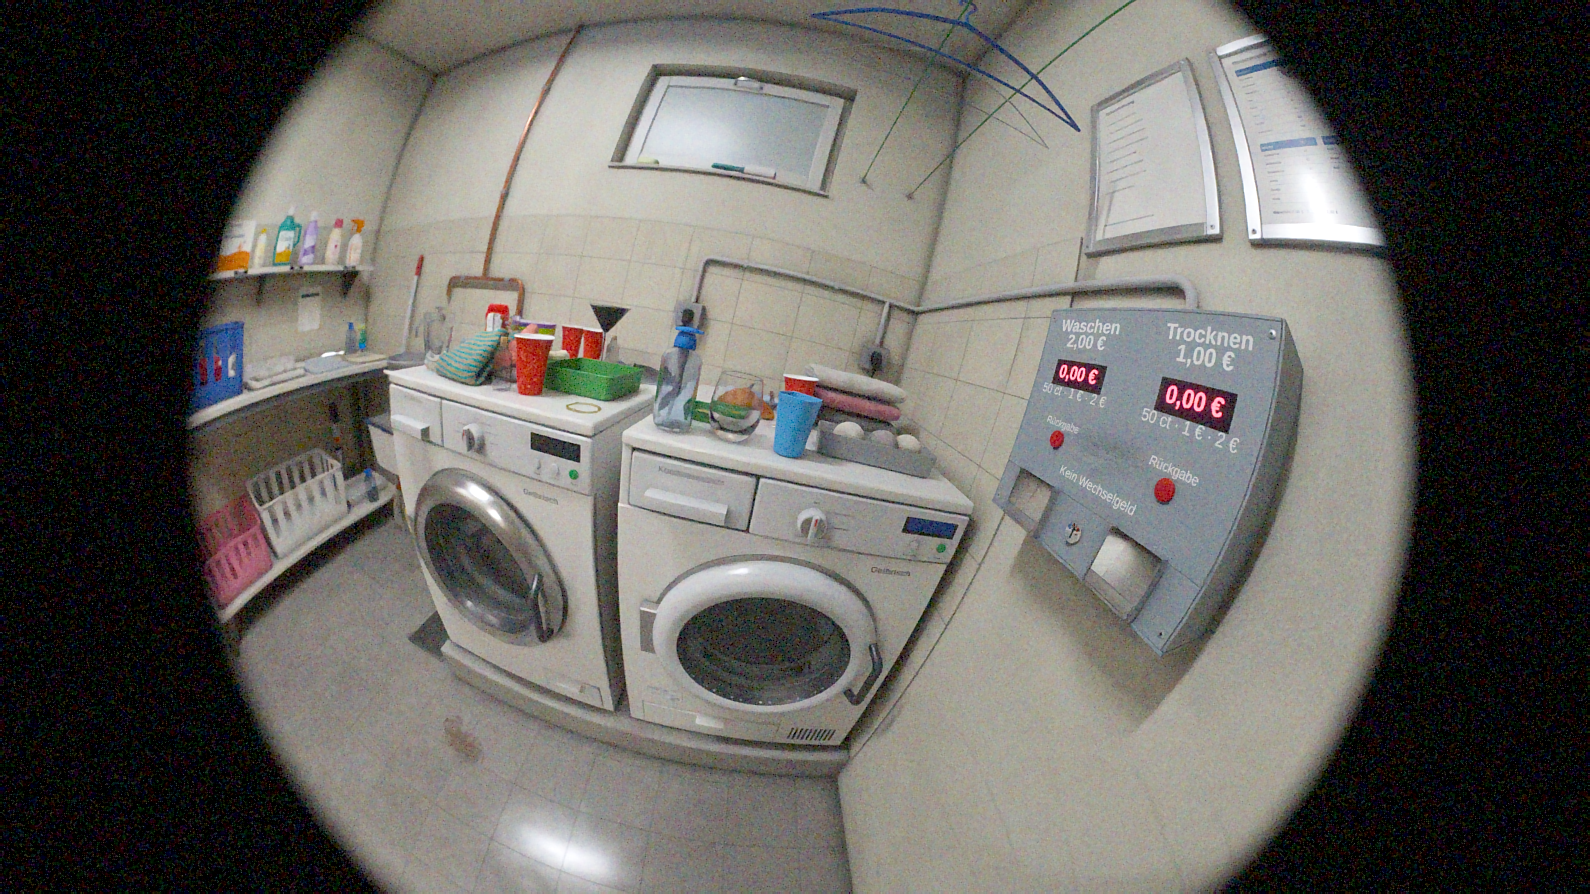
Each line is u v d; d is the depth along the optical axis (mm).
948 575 647
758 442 610
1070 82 343
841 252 1053
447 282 926
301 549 395
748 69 822
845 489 542
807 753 765
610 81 769
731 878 428
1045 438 354
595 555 571
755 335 1111
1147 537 198
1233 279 162
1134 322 236
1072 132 384
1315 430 79
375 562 772
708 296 1064
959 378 776
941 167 967
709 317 1084
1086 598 328
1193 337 169
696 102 891
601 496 569
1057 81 380
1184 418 179
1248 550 133
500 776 448
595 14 563
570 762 606
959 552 633
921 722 561
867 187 988
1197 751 100
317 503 528
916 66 822
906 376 1120
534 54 633
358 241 601
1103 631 285
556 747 629
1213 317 147
